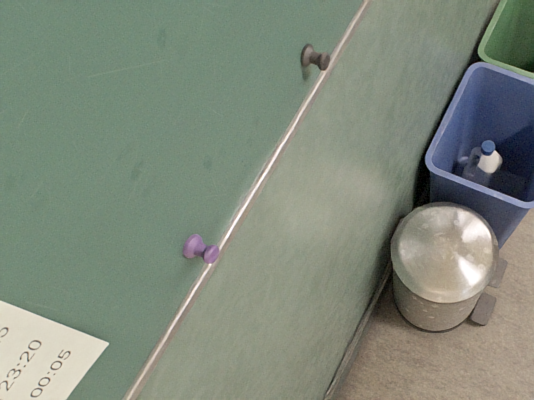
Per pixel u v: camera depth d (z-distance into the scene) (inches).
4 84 8.17
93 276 11.84
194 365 19.92
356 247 38.16
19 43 8.14
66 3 8.61
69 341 11.85
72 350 12.07
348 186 29.84
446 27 37.40
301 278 28.36
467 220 46.31
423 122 43.28
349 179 29.47
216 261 16.79
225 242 16.85
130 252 12.73
